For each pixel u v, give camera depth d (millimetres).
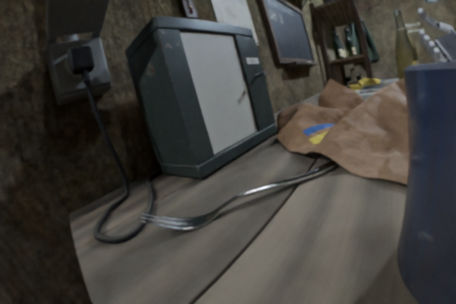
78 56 216
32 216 220
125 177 273
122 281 111
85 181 292
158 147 302
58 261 242
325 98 405
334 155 186
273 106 747
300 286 83
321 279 82
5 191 191
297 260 100
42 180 238
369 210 116
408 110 55
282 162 247
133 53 257
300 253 104
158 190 268
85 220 223
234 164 291
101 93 299
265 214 153
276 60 769
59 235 250
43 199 237
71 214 256
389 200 116
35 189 228
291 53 878
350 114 230
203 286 99
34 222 222
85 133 293
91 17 209
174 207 206
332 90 403
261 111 357
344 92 382
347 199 136
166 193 250
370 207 118
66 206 264
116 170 334
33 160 228
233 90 308
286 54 833
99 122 247
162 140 284
